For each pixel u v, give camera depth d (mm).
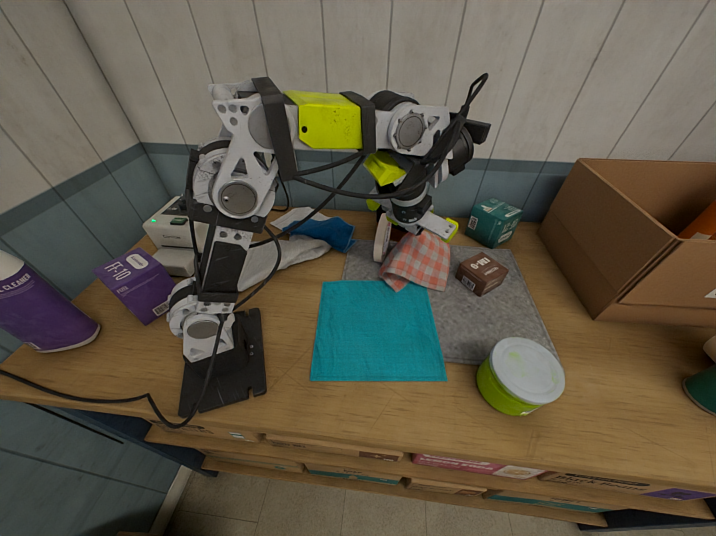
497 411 417
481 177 715
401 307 553
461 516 996
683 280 441
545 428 401
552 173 688
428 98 605
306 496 1035
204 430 663
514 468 586
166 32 575
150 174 793
